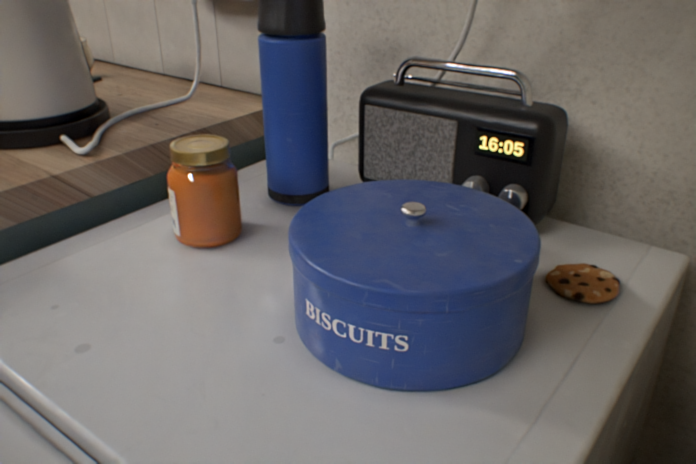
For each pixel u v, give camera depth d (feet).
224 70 3.249
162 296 1.836
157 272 1.961
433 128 2.171
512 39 2.277
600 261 2.020
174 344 1.628
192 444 1.318
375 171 2.388
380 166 2.365
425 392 1.462
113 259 2.036
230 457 1.286
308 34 2.170
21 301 1.813
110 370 1.535
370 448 1.307
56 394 1.457
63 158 2.334
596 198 2.301
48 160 2.315
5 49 2.314
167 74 3.556
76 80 2.518
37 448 1.326
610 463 1.755
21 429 1.378
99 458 1.337
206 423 1.373
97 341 1.640
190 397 1.448
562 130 2.040
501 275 1.389
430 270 1.405
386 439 1.330
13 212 2.103
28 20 2.314
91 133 2.577
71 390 1.470
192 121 2.760
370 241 1.527
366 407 1.417
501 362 1.516
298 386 1.481
